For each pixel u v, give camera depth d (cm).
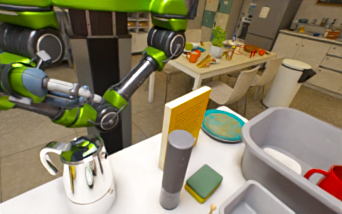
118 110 63.4
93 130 95.8
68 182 33.9
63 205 42.2
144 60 68.1
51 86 33.4
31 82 31.7
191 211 44.2
